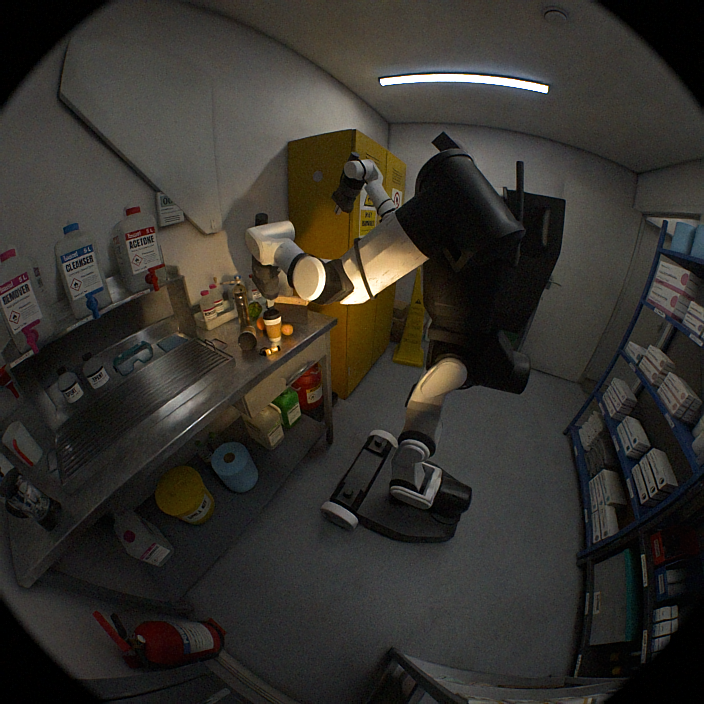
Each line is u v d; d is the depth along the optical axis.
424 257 0.313
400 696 0.271
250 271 1.186
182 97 0.433
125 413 0.440
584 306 1.664
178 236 0.757
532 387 1.984
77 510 0.220
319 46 0.641
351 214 1.106
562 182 1.367
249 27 0.393
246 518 0.860
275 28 0.443
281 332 0.883
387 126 1.862
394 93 1.201
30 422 0.313
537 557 0.750
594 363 1.980
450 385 0.565
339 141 0.913
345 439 1.525
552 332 1.967
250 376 0.655
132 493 0.752
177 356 0.672
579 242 1.436
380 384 2.016
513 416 1.675
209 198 0.781
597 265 1.422
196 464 1.053
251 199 1.007
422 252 0.302
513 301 0.392
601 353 1.884
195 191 0.707
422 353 2.373
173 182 0.607
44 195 0.224
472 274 0.394
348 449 1.458
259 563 0.820
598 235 1.293
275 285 0.674
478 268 0.381
